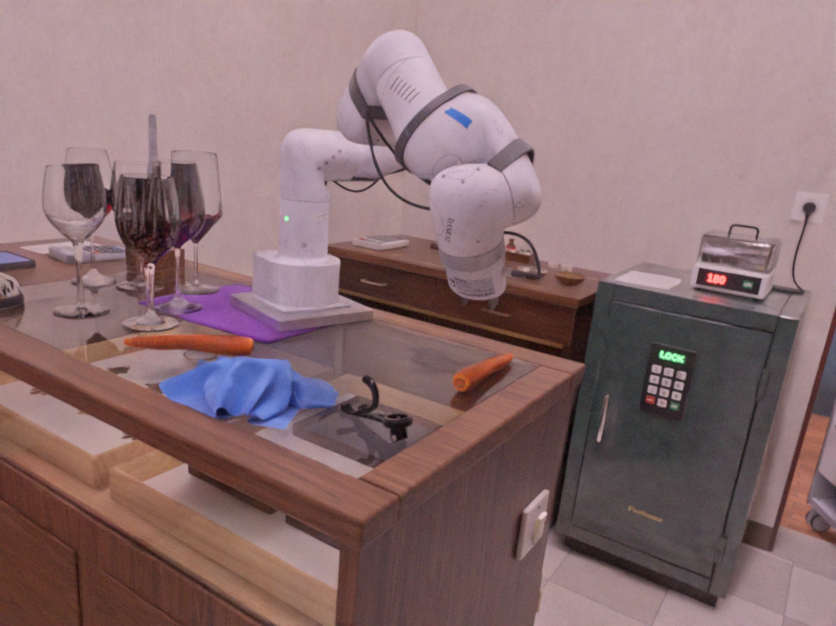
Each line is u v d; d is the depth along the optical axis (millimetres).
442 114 740
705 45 2011
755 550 2200
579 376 980
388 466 642
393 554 625
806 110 1903
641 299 1793
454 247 735
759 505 2187
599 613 1835
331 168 1048
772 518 2173
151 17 1629
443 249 752
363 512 561
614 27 2144
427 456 668
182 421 696
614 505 1951
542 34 2275
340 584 590
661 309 1784
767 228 2016
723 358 1704
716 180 2068
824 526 2330
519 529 934
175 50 1704
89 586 859
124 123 1633
